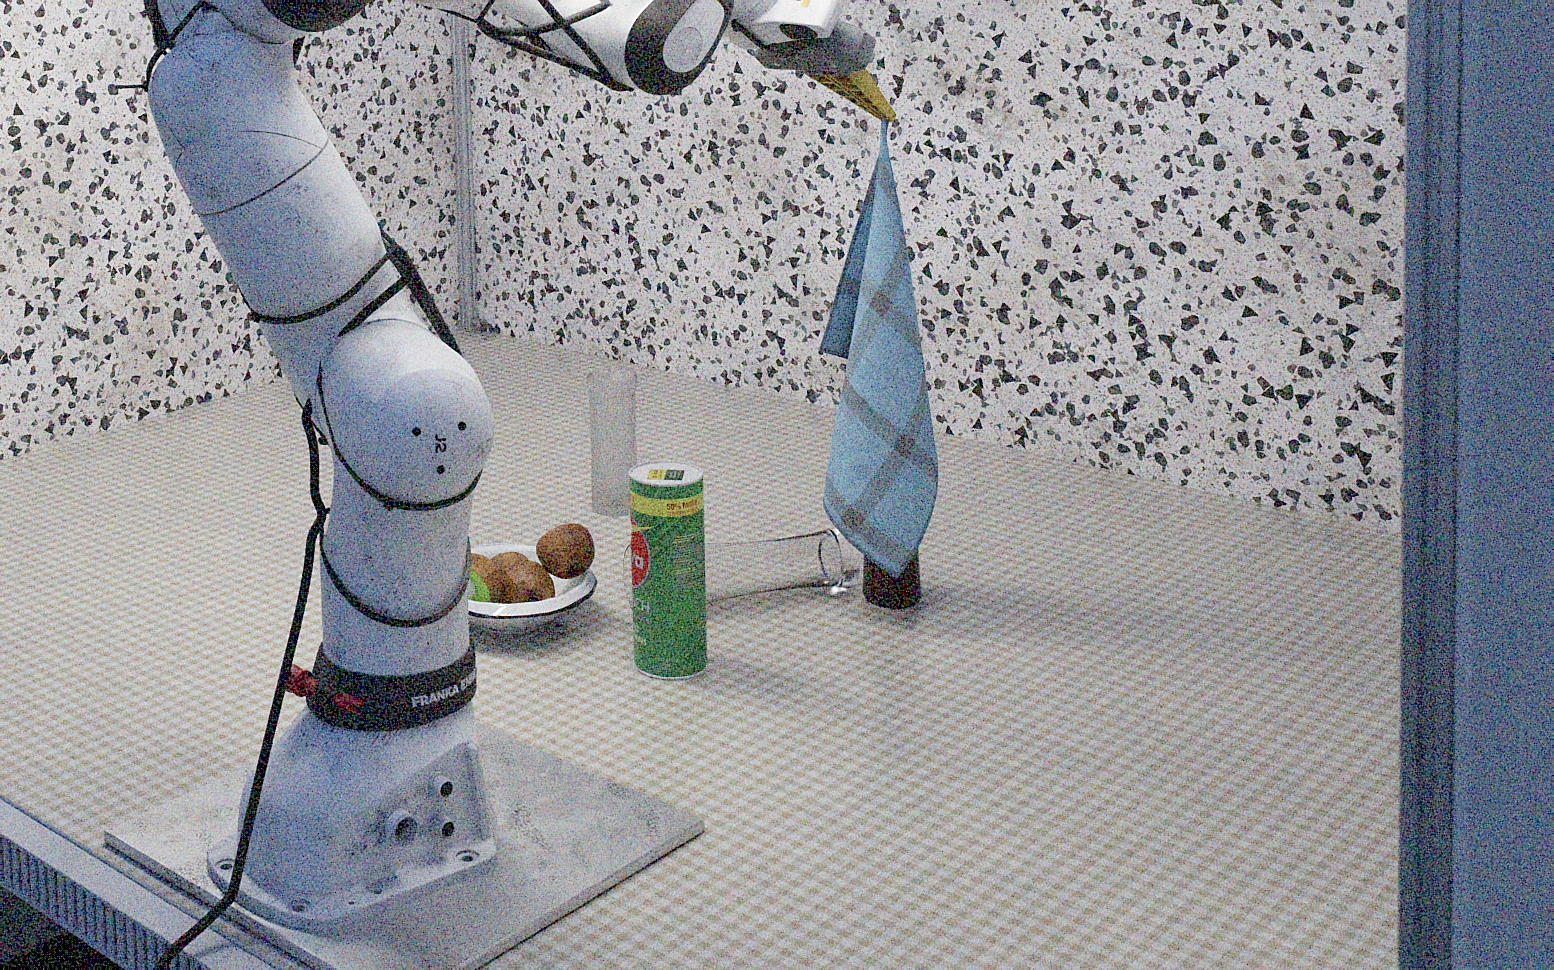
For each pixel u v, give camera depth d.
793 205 2.535
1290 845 1.423
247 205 1.359
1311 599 1.860
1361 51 2.004
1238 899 1.355
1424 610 0.763
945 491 2.192
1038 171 2.279
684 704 1.685
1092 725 1.620
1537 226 0.783
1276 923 1.325
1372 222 2.011
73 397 2.495
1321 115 2.039
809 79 2.501
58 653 1.838
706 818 1.491
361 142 2.824
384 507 1.352
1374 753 1.556
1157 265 2.183
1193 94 2.136
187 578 2.013
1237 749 1.570
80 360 2.501
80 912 1.439
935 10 2.360
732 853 1.439
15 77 2.418
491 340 2.910
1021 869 1.403
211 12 1.391
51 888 1.466
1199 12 2.124
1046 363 2.292
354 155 2.815
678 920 1.354
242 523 2.169
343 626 1.423
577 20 1.585
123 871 1.447
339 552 1.415
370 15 2.826
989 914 1.348
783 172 2.542
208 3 1.393
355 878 1.373
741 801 1.515
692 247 2.663
